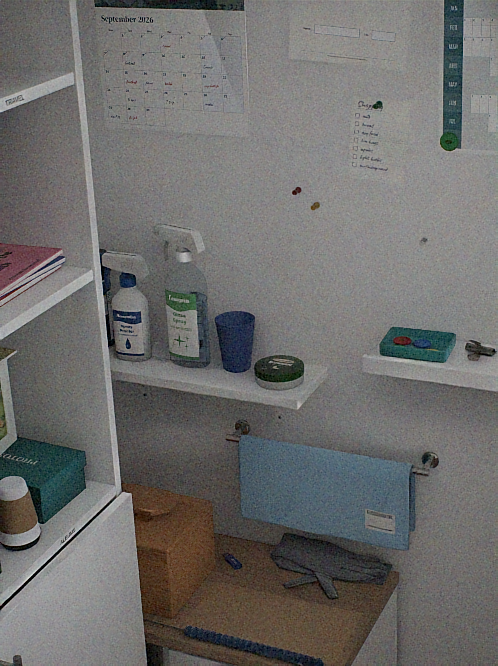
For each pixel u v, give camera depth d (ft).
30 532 6.140
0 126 6.144
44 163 6.117
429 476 7.563
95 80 7.492
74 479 6.591
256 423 7.958
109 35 7.324
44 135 6.054
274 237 7.385
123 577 6.814
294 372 7.273
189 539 7.571
